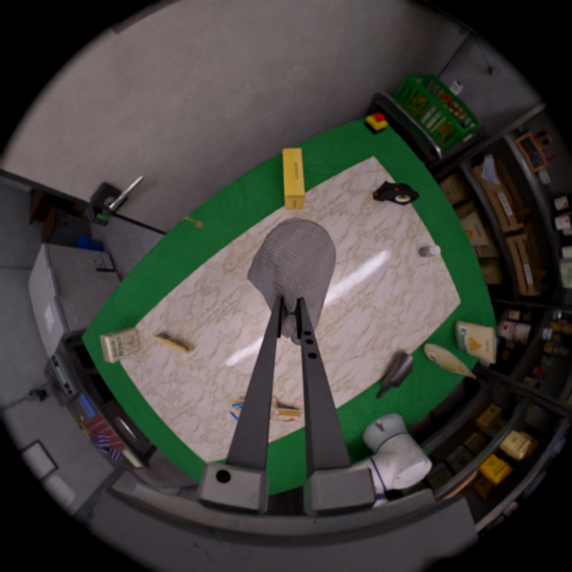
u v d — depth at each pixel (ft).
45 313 2.123
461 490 1.113
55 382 1.743
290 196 1.669
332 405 0.173
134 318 2.022
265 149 2.486
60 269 2.556
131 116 0.824
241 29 0.557
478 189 2.525
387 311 2.027
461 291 2.036
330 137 1.968
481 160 2.500
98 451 2.129
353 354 2.039
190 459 2.094
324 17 0.558
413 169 1.983
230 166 2.416
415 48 1.067
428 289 2.023
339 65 1.465
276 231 0.438
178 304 2.012
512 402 1.744
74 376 2.069
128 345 1.800
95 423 2.099
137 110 0.814
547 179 0.954
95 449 2.092
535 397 1.046
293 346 2.032
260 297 2.014
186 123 1.297
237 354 2.031
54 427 1.403
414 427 3.176
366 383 2.052
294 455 2.091
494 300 3.435
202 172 2.165
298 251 0.408
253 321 2.021
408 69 1.642
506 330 2.737
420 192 1.994
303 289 0.390
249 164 2.638
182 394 2.046
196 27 0.393
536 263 2.236
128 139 1.002
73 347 2.353
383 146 1.972
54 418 1.550
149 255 2.000
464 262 2.024
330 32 0.759
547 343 1.652
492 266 3.524
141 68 0.492
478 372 2.578
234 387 2.044
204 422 2.060
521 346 2.723
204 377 2.039
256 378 0.203
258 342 2.028
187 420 2.059
